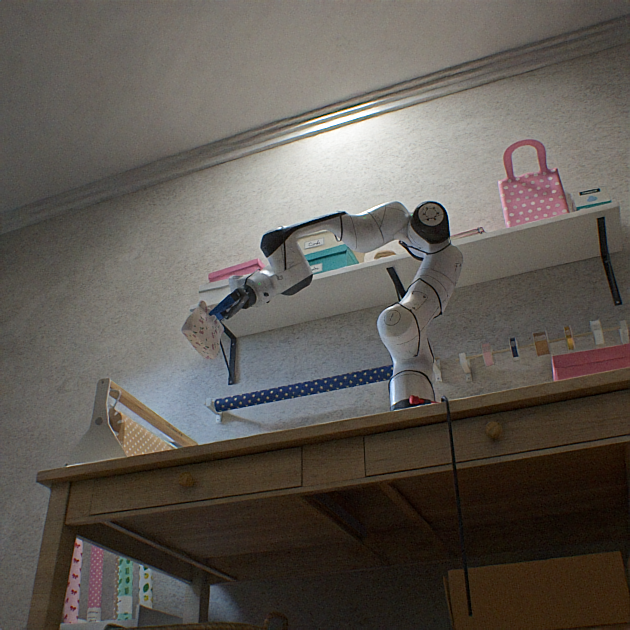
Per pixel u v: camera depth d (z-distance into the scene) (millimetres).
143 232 3333
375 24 2851
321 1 2762
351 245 1998
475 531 2005
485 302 2457
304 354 2631
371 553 1933
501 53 2960
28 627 1570
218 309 1863
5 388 3148
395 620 2028
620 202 2455
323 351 2606
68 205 3639
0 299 3492
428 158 2898
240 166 3312
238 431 2566
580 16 2815
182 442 2220
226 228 3132
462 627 1279
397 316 1807
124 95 3134
